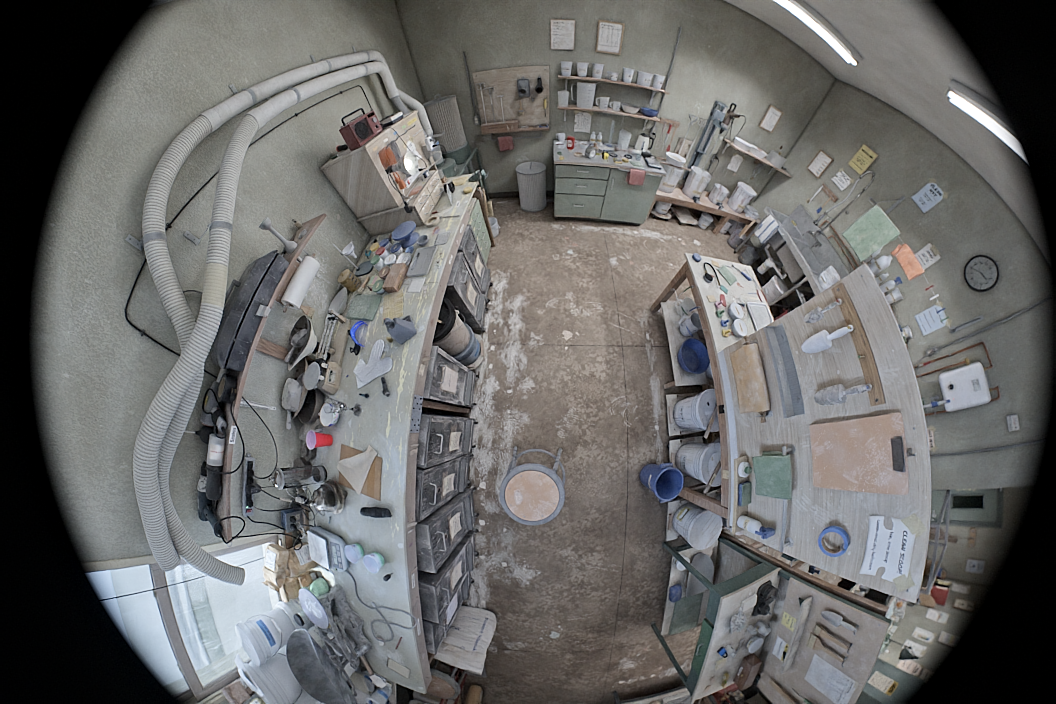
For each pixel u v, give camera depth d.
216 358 0.267
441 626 0.526
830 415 0.330
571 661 0.699
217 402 0.268
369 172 0.815
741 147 1.371
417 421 0.870
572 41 0.915
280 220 0.549
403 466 0.716
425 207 1.229
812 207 1.205
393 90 0.806
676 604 0.807
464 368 1.475
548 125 1.780
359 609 0.376
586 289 2.106
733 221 2.351
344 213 0.973
